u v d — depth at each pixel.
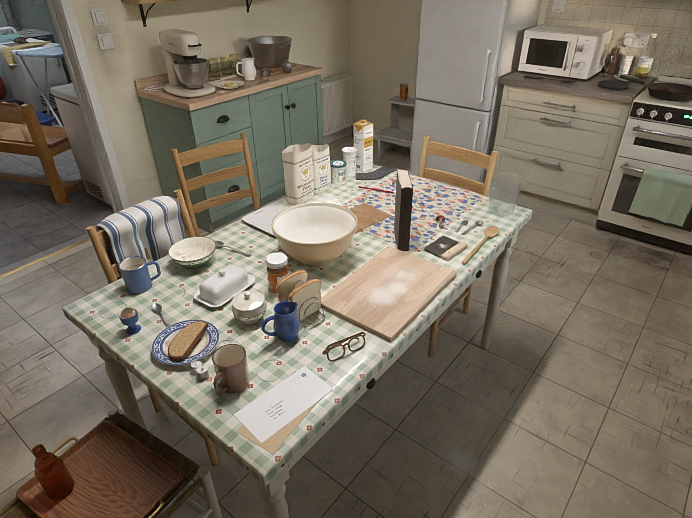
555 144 3.238
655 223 3.022
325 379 1.222
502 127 3.408
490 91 3.271
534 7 3.356
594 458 1.869
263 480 1.016
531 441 1.936
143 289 1.523
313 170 2.042
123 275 1.487
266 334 1.300
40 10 5.905
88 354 2.375
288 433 1.087
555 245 3.167
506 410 2.064
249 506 1.726
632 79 2.945
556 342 2.408
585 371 2.245
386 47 4.356
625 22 3.161
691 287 2.772
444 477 1.811
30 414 2.075
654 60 3.154
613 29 3.219
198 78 2.892
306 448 1.220
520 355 2.336
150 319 1.424
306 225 1.753
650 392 2.137
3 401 2.136
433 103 3.580
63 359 2.348
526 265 2.978
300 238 1.734
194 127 2.918
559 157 3.251
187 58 2.858
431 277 1.554
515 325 2.517
